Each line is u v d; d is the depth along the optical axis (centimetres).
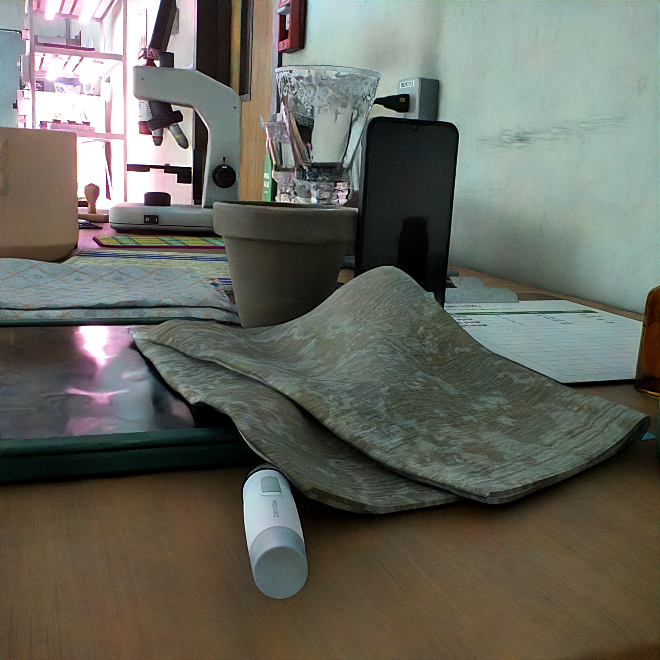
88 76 475.7
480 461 32.0
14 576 23.1
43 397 35.9
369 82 62.7
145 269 73.3
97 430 32.0
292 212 52.4
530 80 99.0
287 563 20.1
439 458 31.7
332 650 20.4
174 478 30.9
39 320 51.4
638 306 82.9
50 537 25.6
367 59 144.5
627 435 35.4
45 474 29.6
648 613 23.0
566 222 93.4
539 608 22.9
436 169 57.1
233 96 131.9
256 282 55.3
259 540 20.9
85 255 95.0
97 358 43.4
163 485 30.2
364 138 54.7
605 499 31.1
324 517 28.2
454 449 32.8
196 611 21.8
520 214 101.9
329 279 56.6
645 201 81.5
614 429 35.7
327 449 33.1
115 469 30.5
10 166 83.1
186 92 130.4
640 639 21.7
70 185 89.3
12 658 19.4
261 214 52.6
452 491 29.2
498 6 105.0
